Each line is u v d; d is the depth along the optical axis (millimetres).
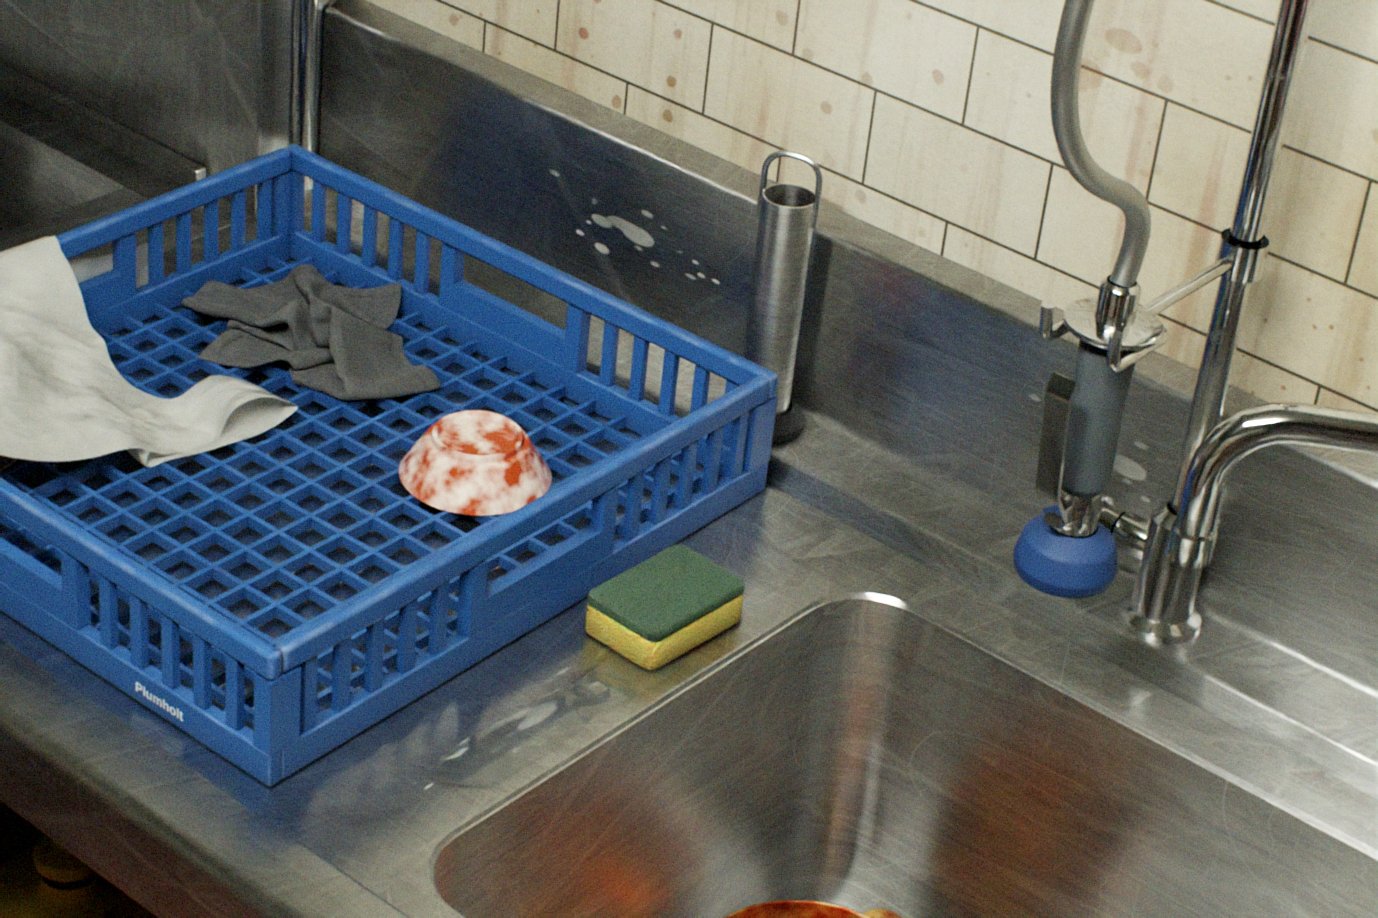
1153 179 1809
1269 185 1672
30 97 2420
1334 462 1764
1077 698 1810
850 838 1985
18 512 1715
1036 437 1915
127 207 2278
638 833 1800
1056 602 1868
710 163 2049
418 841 1619
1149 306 1627
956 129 1901
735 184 2028
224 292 2141
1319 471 1771
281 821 1623
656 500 1880
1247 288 1711
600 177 2106
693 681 1785
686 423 1868
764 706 1869
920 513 1945
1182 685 1815
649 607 1793
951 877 1936
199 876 1564
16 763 1659
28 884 2096
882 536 1944
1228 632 1852
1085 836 1843
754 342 1983
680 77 2054
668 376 2000
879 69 1927
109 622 1698
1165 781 1783
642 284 2117
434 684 1746
